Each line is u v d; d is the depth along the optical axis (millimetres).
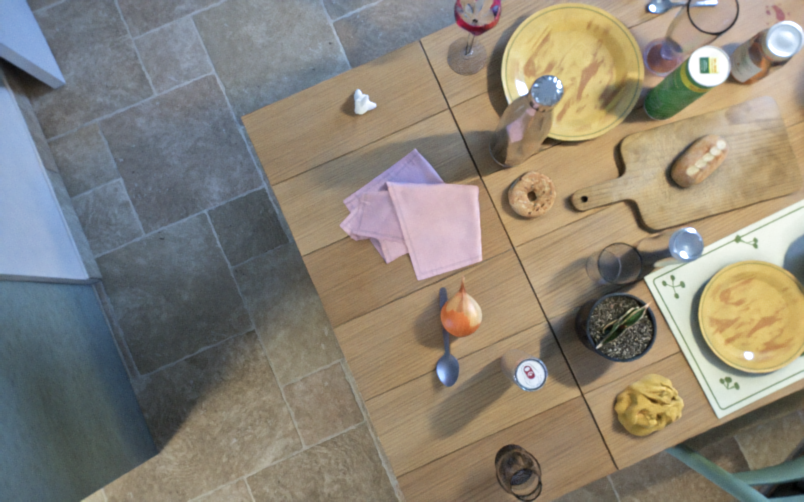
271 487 1798
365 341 1083
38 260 1577
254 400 1819
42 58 1811
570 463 1061
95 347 1719
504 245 1093
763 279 1071
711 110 1112
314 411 1815
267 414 1815
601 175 1103
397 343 1082
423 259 1092
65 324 1623
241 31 1916
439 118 1113
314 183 1108
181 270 1853
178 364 1829
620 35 1096
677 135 1090
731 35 1124
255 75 1904
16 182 1639
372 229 1092
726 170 1085
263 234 1861
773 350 1060
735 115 1093
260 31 1916
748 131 1090
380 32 1914
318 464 1803
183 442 1809
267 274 1851
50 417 1402
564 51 1108
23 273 1490
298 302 1843
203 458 1805
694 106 1113
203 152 1884
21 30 1768
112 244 1860
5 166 1623
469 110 1114
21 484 1236
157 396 1821
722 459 1801
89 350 1682
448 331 1039
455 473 1063
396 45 1911
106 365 1734
